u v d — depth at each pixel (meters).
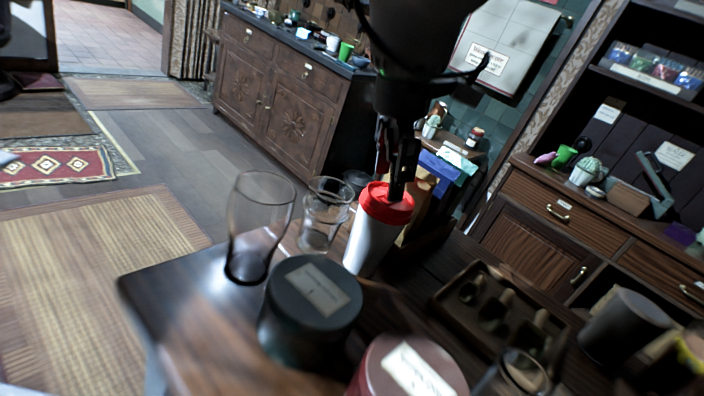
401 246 0.647
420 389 0.369
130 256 1.613
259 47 2.526
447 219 0.784
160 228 1.811
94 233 1.653
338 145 2.340
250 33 2.559
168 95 3.136
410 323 0.557
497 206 1.763
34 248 1.491
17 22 2.532
